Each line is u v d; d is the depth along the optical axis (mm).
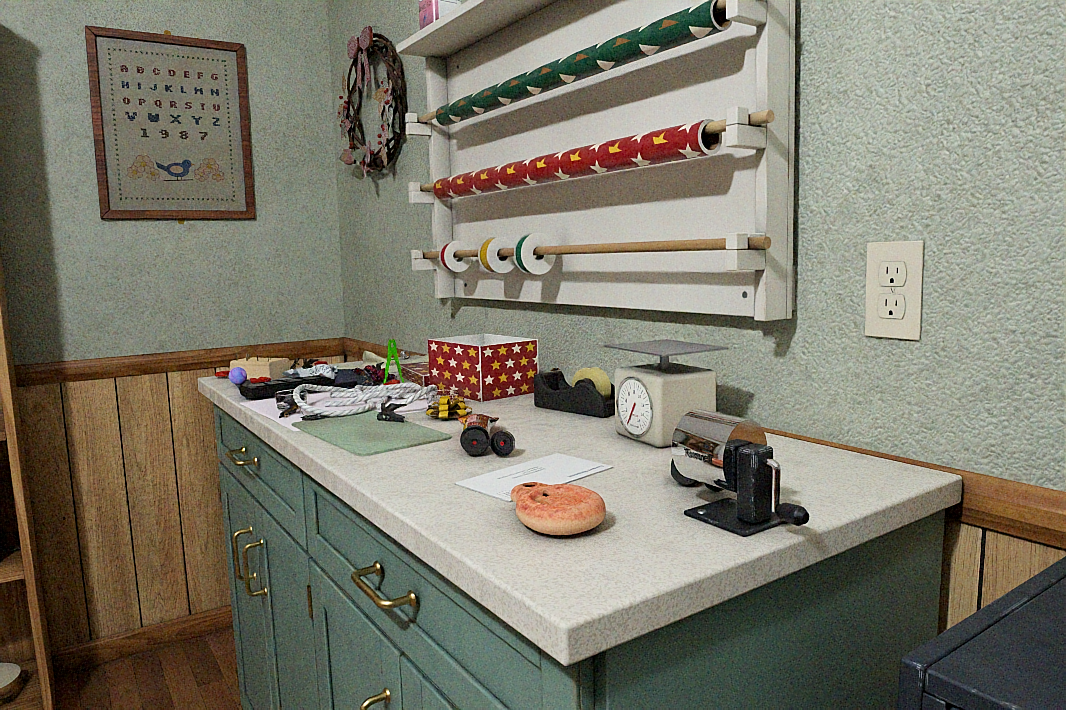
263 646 1453
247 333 2286
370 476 858
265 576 1371
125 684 2015
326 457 946
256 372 1563
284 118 2287
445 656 727
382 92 1882
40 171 1942
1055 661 485
